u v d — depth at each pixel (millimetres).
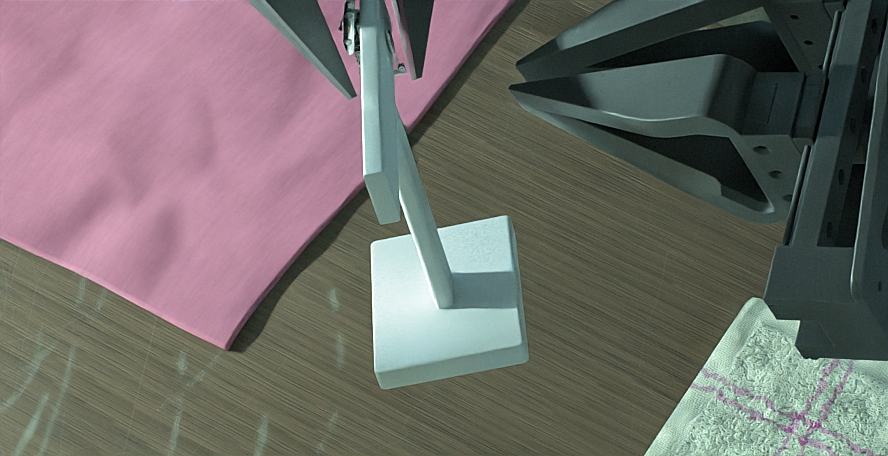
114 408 847
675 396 849
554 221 884
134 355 857
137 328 862
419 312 643
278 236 879
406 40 640
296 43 641
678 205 887
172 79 913
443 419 845
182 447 840
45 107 907
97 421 845
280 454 839
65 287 870
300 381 852
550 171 894
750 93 557
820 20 571
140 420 845
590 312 866
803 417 841
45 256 875
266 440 841
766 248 878
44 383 852
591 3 930
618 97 576
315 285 871
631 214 885
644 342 860
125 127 902
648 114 564
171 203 886
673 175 592
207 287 869
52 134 901
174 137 900
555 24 926
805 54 588
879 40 565
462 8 928
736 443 836
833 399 844
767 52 603
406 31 636
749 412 842
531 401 849
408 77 913
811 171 540
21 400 849
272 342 860
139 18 926
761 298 868
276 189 889
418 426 844
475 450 840
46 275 873
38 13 927
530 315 865
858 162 558
